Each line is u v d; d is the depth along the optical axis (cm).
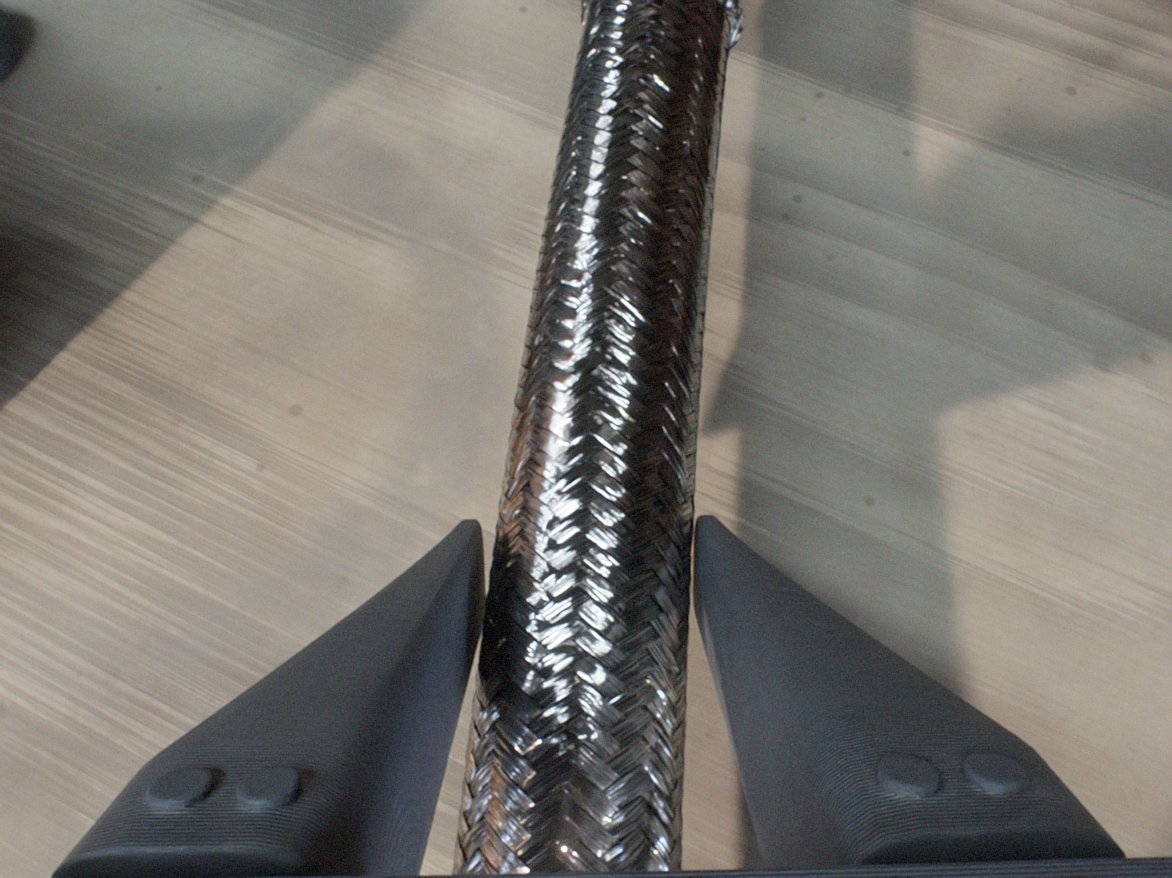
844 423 20.6
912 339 21.7
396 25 25.5
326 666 8.2
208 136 23.4
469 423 20.2
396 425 20.1
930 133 24.6
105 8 25.3
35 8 25.2
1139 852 17.0
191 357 20.6
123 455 19.5
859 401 20.9
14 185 22.5
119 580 18.4
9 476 19.2
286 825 5.9
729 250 22.6
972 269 22.7
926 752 6.5
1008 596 19.0
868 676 7.8
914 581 19.1
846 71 25.5
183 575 18.5
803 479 20.0
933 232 23.1
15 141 23.1
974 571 19.2
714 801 17.0
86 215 22.2
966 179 23.9
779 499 19.8
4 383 20.2
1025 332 21.9
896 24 26.4
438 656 9.6
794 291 22.1
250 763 6.5
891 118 24.8
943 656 18.4
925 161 24.2
